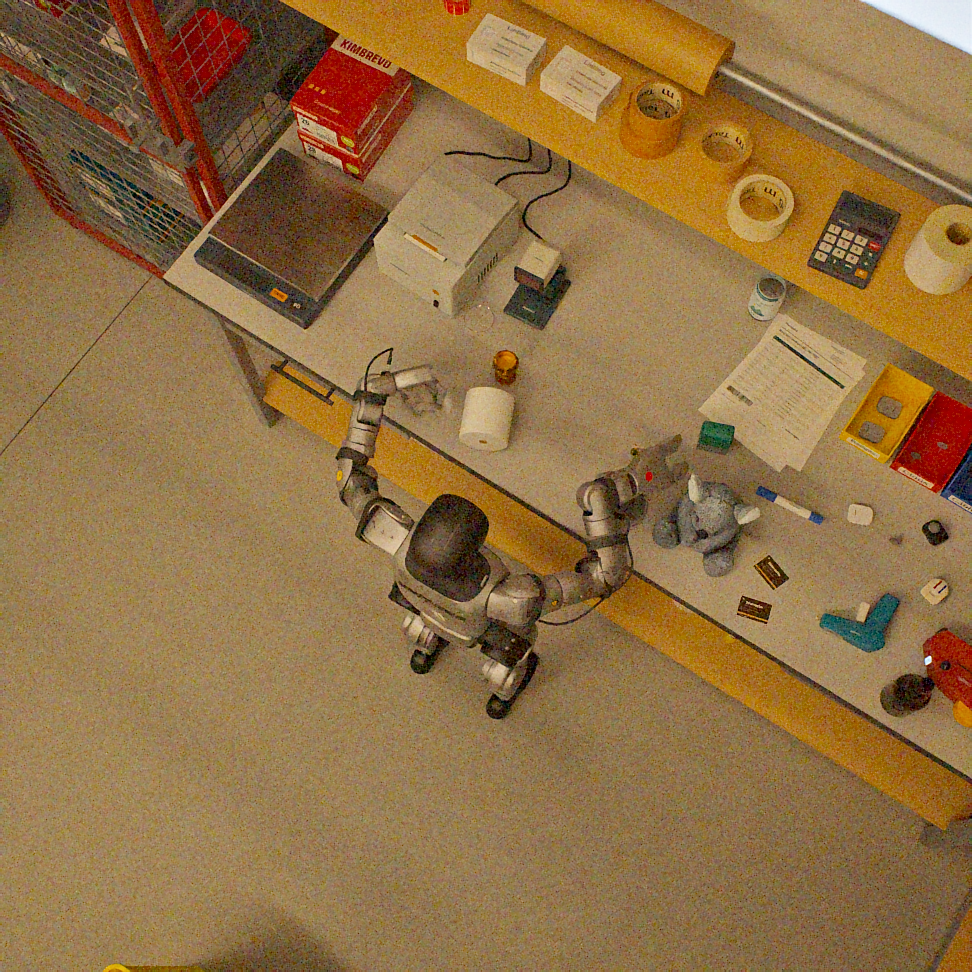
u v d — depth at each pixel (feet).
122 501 11.384
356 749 10.607
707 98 7.177
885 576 7.980
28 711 10.770
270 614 11.009
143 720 10.724
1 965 10.097
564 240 8.828
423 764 10.554
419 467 10.742
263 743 10.639
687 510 7.902
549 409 8.406
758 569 8.010
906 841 10.270
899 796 9.760
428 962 10.039
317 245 8.624
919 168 6.260
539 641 10.880
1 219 12.266
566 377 8.480
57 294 12.097
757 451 8.269
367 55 8.576
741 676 10.094
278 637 10.939
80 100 9.123
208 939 10.130
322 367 8.542
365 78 8.516
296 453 11.504
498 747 10.588
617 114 7.154
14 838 10.423
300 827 10.405
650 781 10.470
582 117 7.152
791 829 10.320
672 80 7.223
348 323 8.648
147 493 11.405
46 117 10.584
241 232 8.670
